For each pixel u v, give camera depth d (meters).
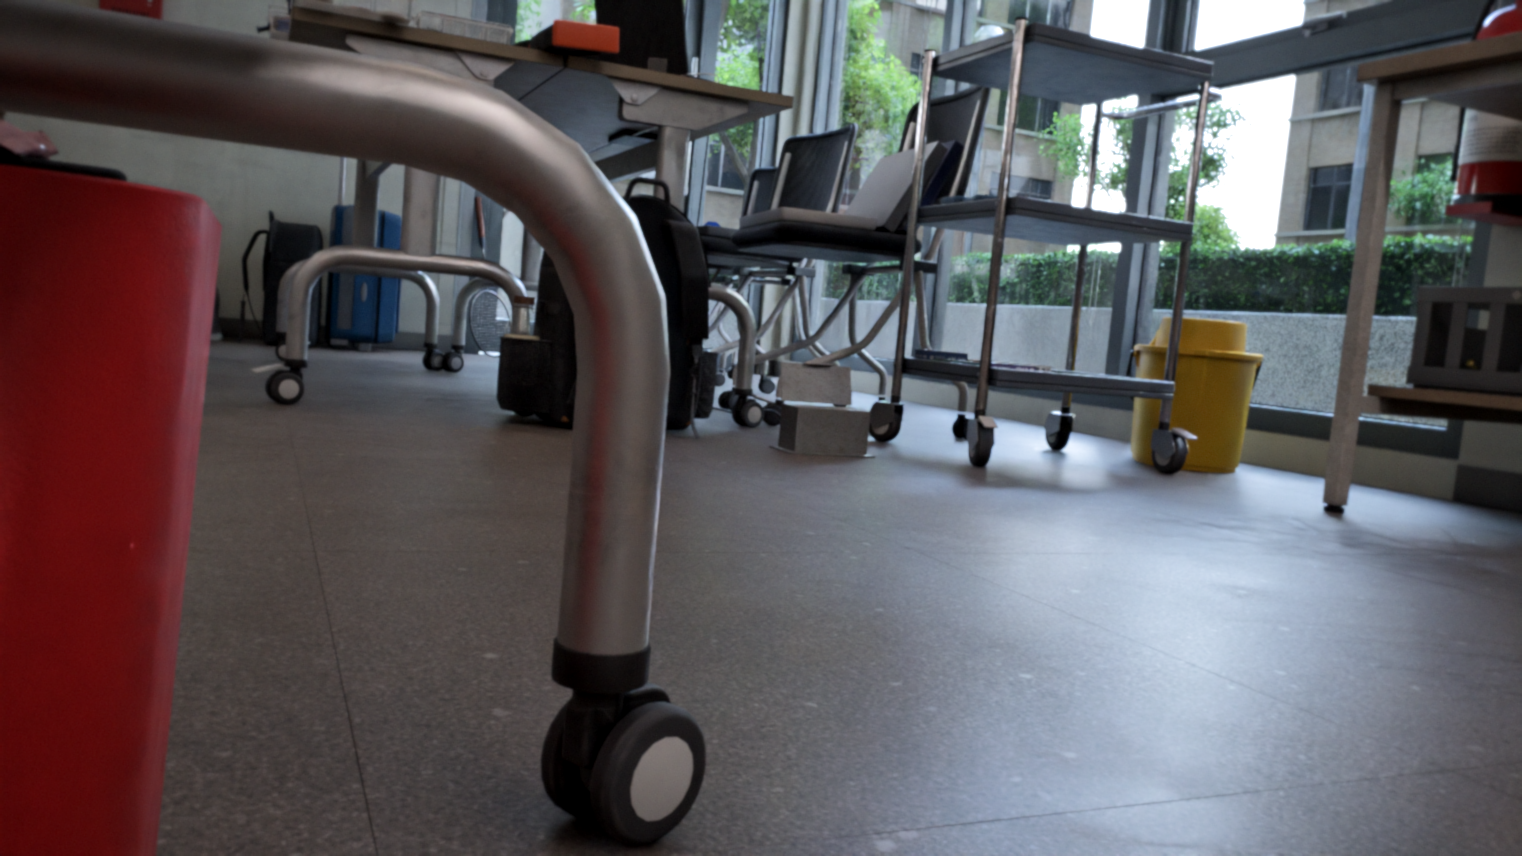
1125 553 1.340
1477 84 1.742
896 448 2.378
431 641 0.754
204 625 0.744
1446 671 0.917
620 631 0.468
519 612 0.844
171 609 0.294
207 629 0.736
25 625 0.226
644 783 0.479
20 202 0.214
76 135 4.206
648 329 0.459
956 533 1.374
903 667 0.792
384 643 0.740
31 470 0.222
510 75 2.396
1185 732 0.706
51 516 0.226
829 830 0.521
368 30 2.119
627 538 0.464
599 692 0.467
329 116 0.404
